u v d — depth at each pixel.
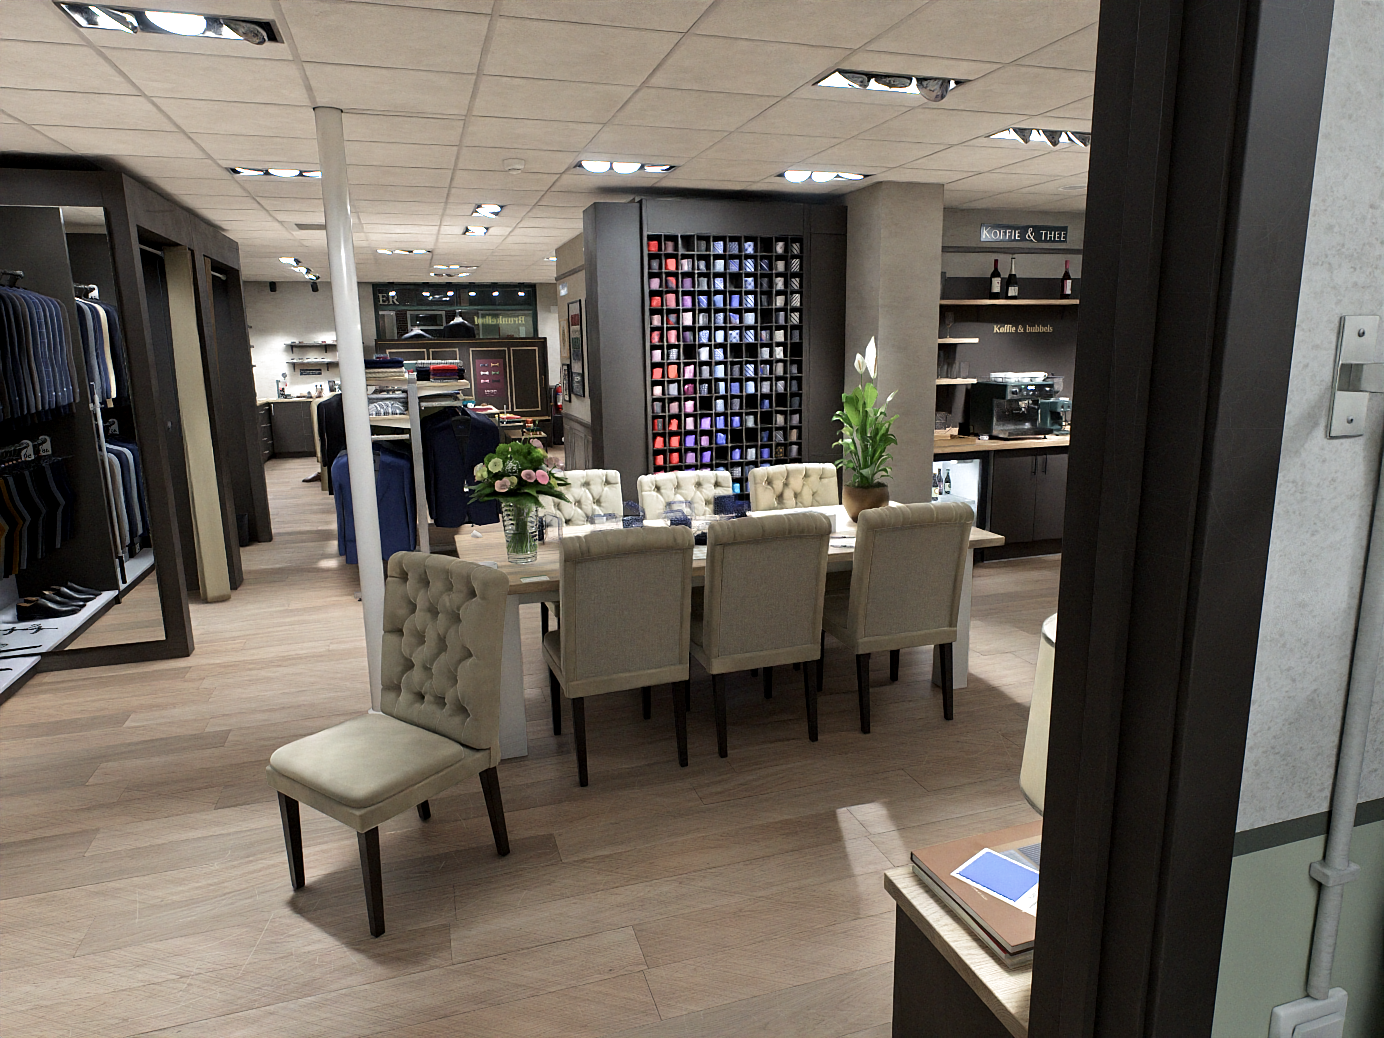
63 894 2.744
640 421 5.699
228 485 6.180
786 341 5.855
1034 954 0.847
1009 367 6.939
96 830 3.107
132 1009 2.260
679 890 2.714
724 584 3.430
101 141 4.046
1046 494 6.569
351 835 3.049
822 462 6.104
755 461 6.005
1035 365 7.011
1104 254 0.687
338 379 13.997
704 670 4.524
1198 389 0.614
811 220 5.749
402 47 2.838
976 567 6.460
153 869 2.868
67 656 4.664
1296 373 0.639
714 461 5.856
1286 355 0.617
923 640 3.797
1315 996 0.763
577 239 7.822
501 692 3.534
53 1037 2.172
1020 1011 1.084
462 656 2.759
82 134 3.910
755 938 2.491
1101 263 0.691
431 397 6.953
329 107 3.528
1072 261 6.952
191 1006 2.268
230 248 6.945
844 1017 2.196
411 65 3.022
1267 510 0.639
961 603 4.150
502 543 4.036
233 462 7.558
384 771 2.512
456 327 13.961
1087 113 3.826
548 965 2.397
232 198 5.640
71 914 2.646
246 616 5.561
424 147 4.275
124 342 4.461
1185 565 0.638
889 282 5.514
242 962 2.427
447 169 4.810
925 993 1.299
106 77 3.101
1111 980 0.741
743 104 3.590
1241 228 0.584
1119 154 0.665
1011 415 6.608
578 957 2.426
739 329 5.805
